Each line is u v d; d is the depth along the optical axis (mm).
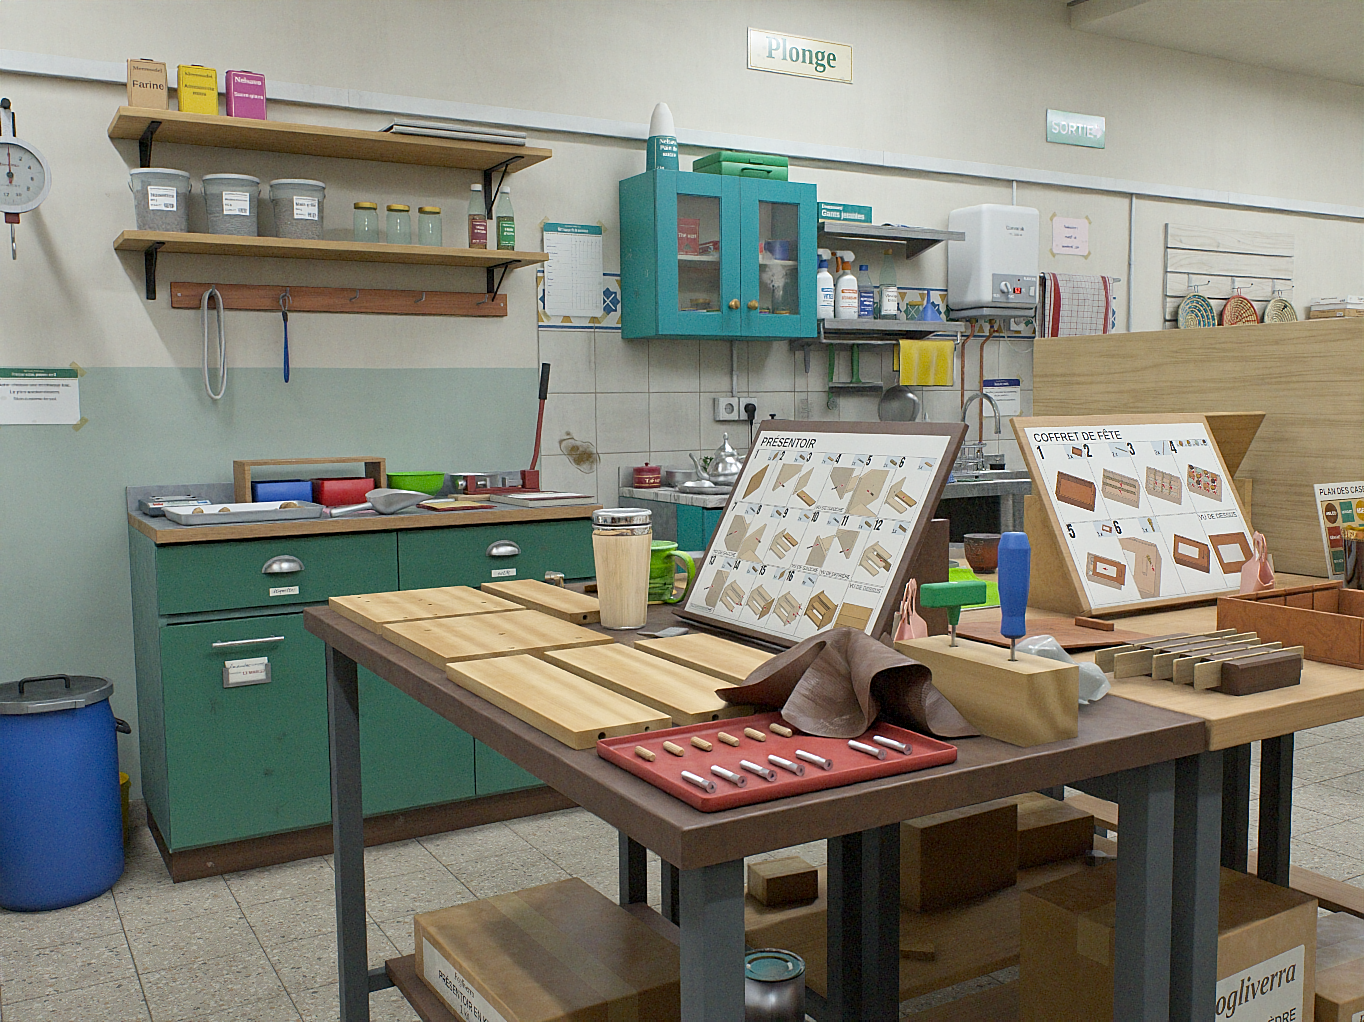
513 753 1249
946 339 4895
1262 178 5799
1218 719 1266
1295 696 1350
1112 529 1908
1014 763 1128
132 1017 2423
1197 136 5551
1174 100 5458
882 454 1626
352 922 2035
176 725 3015
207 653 3039
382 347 3776
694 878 1002
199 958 2678
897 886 1803
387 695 3275
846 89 4570
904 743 1168
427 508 3407
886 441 1631
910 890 2256
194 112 3312
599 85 4072
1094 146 5225
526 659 1502
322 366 3690
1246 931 1537
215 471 3560
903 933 2159
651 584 1996
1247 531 2055
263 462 3396
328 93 3605
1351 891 2320
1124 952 1294
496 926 1969
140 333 3434
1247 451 2339
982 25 4875
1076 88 5156
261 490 3409
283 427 3646
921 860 2231
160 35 3404
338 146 3503
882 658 1200
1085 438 1968
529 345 4016
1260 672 1368
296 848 3244
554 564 3491
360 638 1745
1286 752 2251
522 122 3910
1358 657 1478
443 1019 1875
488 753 3432
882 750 1116
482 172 3894
